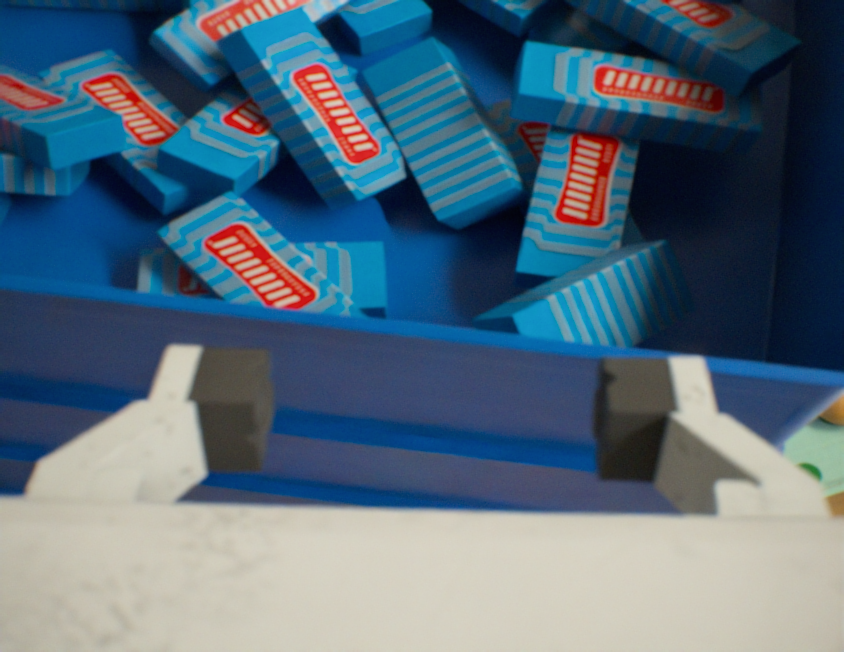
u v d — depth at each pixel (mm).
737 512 167
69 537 152
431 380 288
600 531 155
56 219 370
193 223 342
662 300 325
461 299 358
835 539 153
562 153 349
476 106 361
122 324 277
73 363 318
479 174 350
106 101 368
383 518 157
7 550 150
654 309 323
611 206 342
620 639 140
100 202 372
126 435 180
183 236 340
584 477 362
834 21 342
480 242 366
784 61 349
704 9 349
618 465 196
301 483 434
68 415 375
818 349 296
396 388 299
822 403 266
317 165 352
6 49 397
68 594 145
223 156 348
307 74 348
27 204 372
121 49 396
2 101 354
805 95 364
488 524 156
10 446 443
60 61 394
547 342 252
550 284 312
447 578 148
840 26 334
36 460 443
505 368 271
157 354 298
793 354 320
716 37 342
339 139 351
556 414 303
